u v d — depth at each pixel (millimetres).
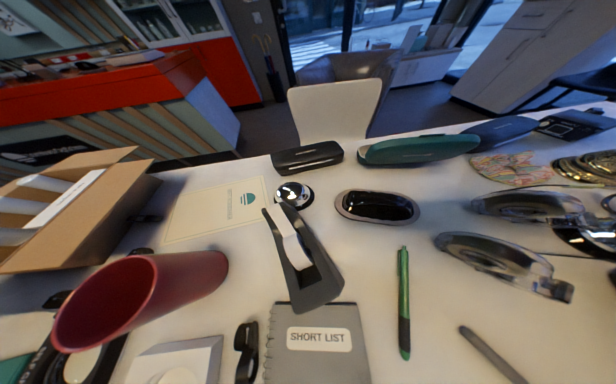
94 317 118
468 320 143
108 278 133
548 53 1035
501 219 200
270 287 178
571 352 125
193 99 854
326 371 126
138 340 159
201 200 279
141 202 280
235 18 1548
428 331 141
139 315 103
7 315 188
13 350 165
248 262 199
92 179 236
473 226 198
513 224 194
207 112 961
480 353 129
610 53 965
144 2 1367
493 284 158
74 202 200
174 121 882
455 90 1656
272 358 134
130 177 223
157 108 796
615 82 908
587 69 1056
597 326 132
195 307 173
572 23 926
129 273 146
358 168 290
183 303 139
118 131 905
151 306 109
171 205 280
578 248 168
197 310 171
